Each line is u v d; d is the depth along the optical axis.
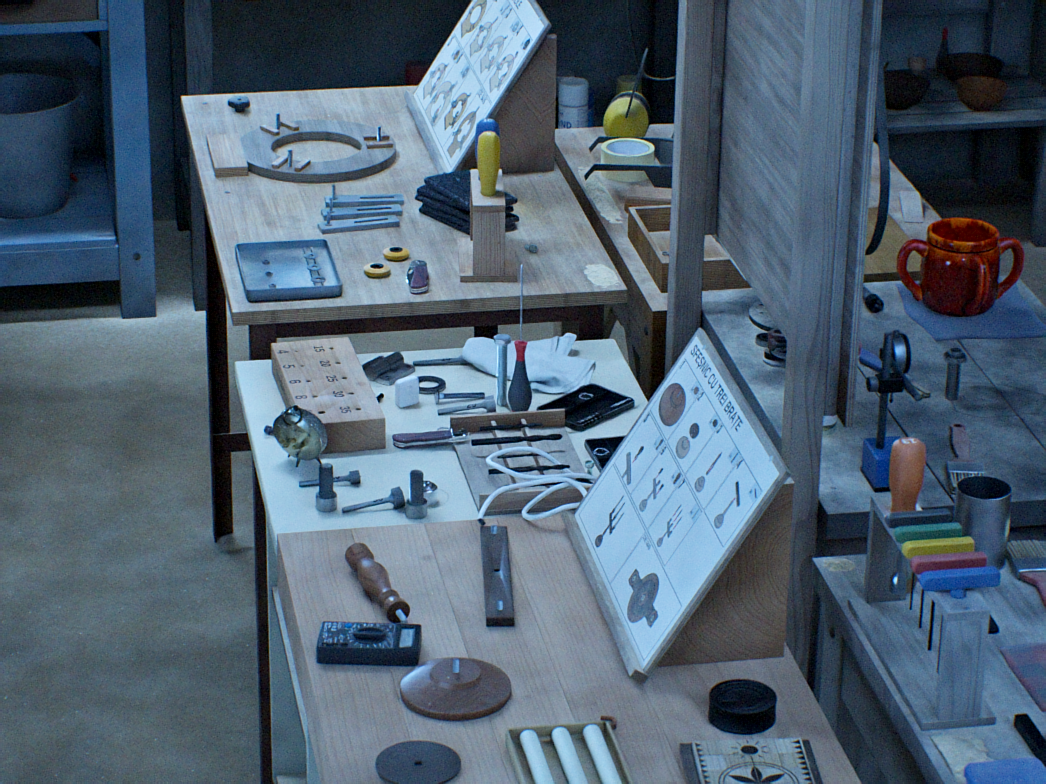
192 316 6.707
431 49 7.204
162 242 7.128
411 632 3.607
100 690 5.155
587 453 4.177
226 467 5.654
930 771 3.393
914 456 3.564
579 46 7.271
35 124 6.591
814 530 3.993
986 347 4.471
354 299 4.482
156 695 5.142
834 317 3.862
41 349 6.523
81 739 5.003
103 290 6.843
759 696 3.466
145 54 6.434
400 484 4.077
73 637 5.328
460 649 3.612
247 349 6.538
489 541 3.849
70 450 6.048
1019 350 4.462
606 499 3.846
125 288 6.654
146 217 6.592
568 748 3.355
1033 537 4.069
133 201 6.570
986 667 3.588
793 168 4.064
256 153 5.028
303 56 7.152
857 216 3.772
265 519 4.622
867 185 3.748
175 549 5.650
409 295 4.500
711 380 3.732
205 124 5.217
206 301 5.467
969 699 3.440
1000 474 4.064
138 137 6.510
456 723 3.450
